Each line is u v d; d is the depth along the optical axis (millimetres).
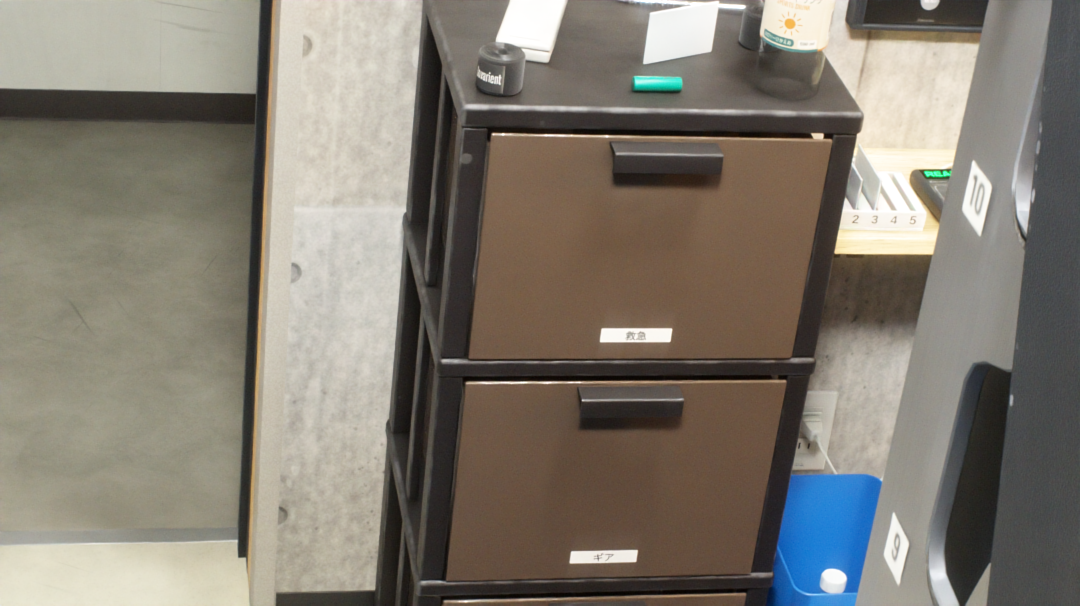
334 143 2439
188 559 2883
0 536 2881
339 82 2402
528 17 2225
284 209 2462
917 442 645
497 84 2094
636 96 2137
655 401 2260
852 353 2710
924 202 2451
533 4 2256
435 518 2329
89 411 3155
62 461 3043
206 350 3328
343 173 2461
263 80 2550
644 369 2271
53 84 3906
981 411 648
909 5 2449
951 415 619
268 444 2622
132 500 2982
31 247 3540
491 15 2273
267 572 2720
